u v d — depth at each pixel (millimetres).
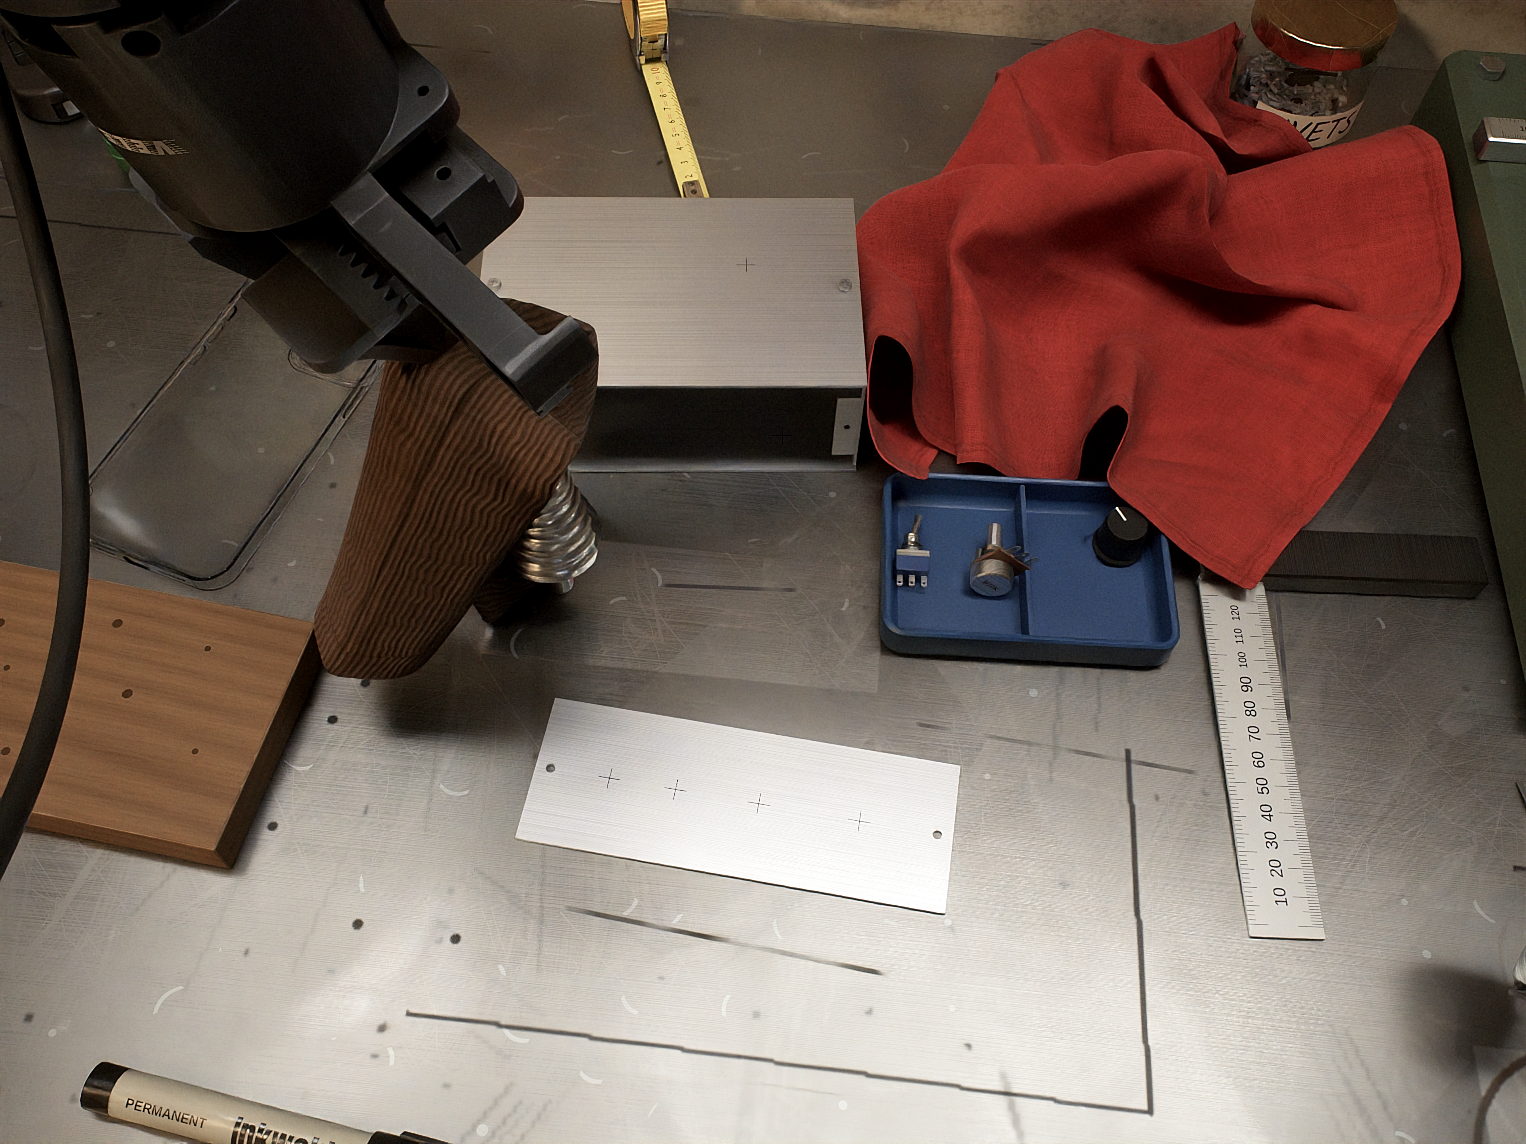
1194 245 570
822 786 483
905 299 553
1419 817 485
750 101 677
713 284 537
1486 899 470
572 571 488
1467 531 550
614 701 501
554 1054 435
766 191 644
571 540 480
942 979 451
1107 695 507
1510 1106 434
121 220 623
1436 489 561
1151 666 514
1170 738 499
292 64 245
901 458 550
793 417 571
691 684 506
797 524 545
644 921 458
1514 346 543
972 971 452
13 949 449
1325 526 550
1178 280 615
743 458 559
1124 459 544
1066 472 554
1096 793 487
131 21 223
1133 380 536
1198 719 503
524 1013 442
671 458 558
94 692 477
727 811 478
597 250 545
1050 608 523
